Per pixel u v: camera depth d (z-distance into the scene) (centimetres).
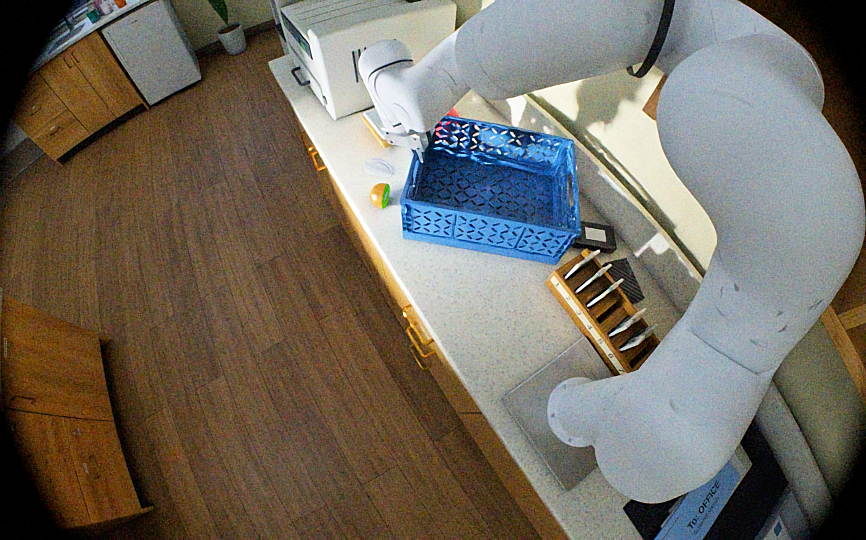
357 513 116.6
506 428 53.3
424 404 137.5
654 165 57.9
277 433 127.7
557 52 17.6
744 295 14.9
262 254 162.6
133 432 118.7
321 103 84.8
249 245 164.4
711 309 18.2
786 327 13.6
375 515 116.8
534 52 18.8
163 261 157.4
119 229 164.4
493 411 54.5
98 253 156.5
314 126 80.6
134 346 136.3
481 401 55.1
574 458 50.3
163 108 214.1
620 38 14.9
